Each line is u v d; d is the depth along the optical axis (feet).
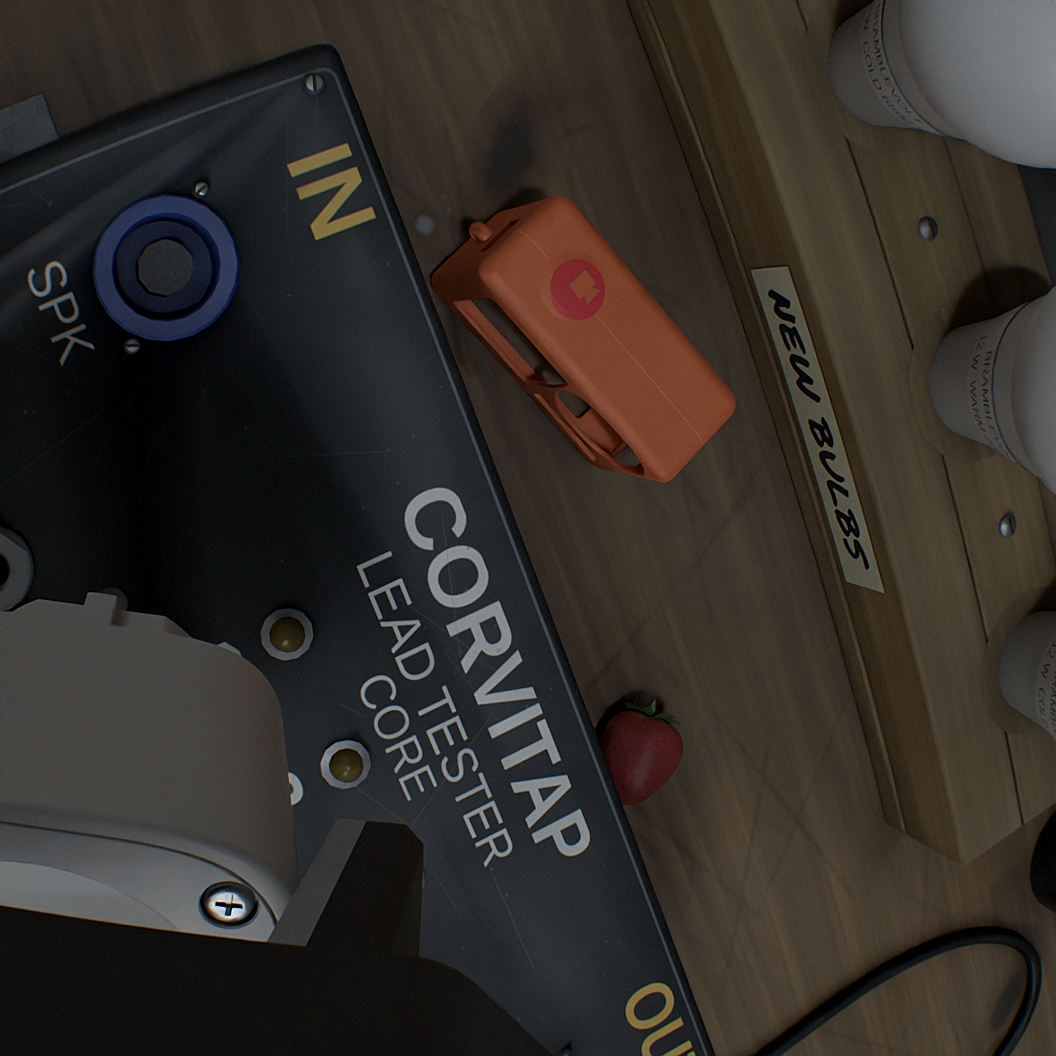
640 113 1.144
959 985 1.458
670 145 1.159
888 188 1.079
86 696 0.387
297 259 0.843
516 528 0.930
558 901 0.983
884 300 1.092
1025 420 0.932
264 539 0.862
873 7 0.944
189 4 0.987
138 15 0.973
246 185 0.823
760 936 1.327
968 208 1.115
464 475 0.906
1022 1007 1.505
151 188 0.800
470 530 0.914
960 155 1.104
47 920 0.206
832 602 1.276
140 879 0.336
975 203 1.117
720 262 1.194
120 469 0.821
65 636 0.424
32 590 0.810
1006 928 1.472
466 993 0.203
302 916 0.314
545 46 1.103
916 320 1.108
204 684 0.419
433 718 0.924
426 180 1.084
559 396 1.156
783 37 1.022
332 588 0.884
